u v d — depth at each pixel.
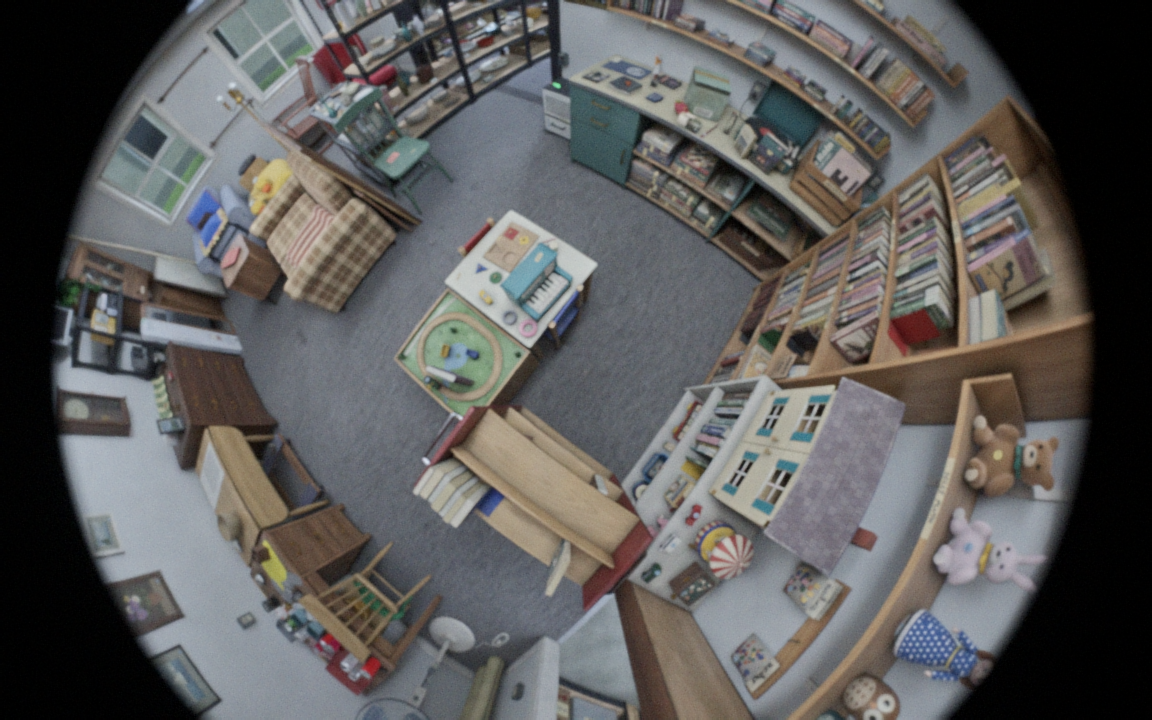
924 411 0.439
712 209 1.768
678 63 1.244
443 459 0.848
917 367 0.396
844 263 0.887
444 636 1.438
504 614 1.539
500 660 1.437
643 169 1.753
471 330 1.437
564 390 1.807
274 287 1.950
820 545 0.433
